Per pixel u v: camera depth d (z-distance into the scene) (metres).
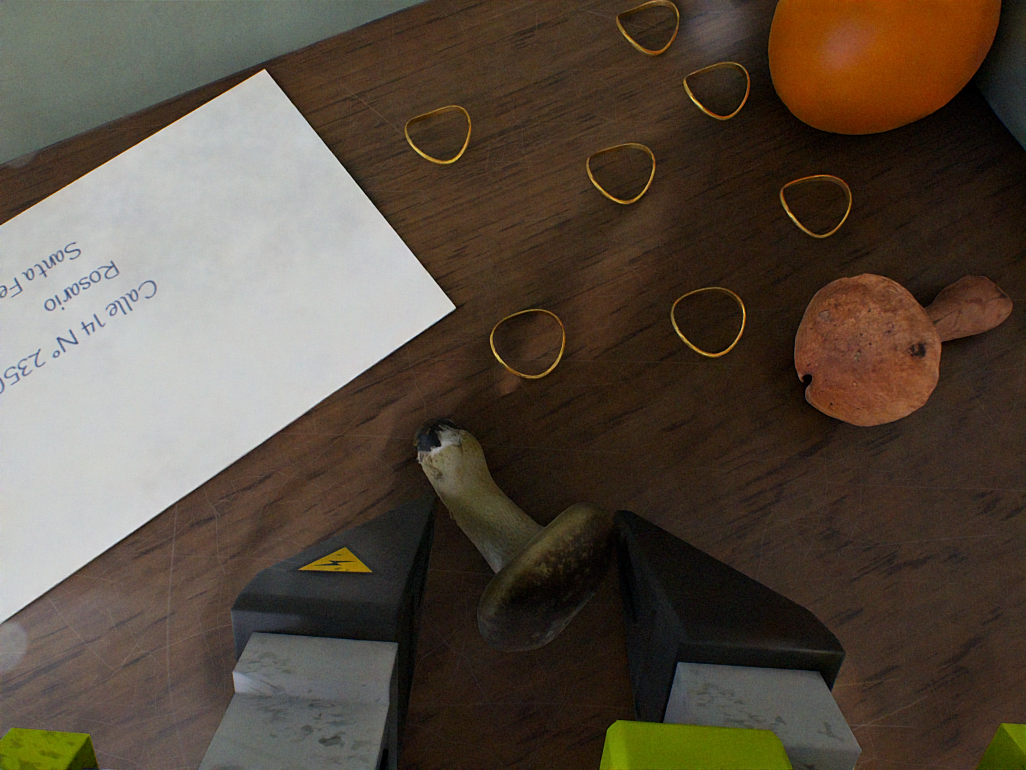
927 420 0.174
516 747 0.154
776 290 0.187
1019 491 0.168
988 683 0.154
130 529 0.170
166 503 0.172
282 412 0.179
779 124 0.204
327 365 0.183
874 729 0.152
